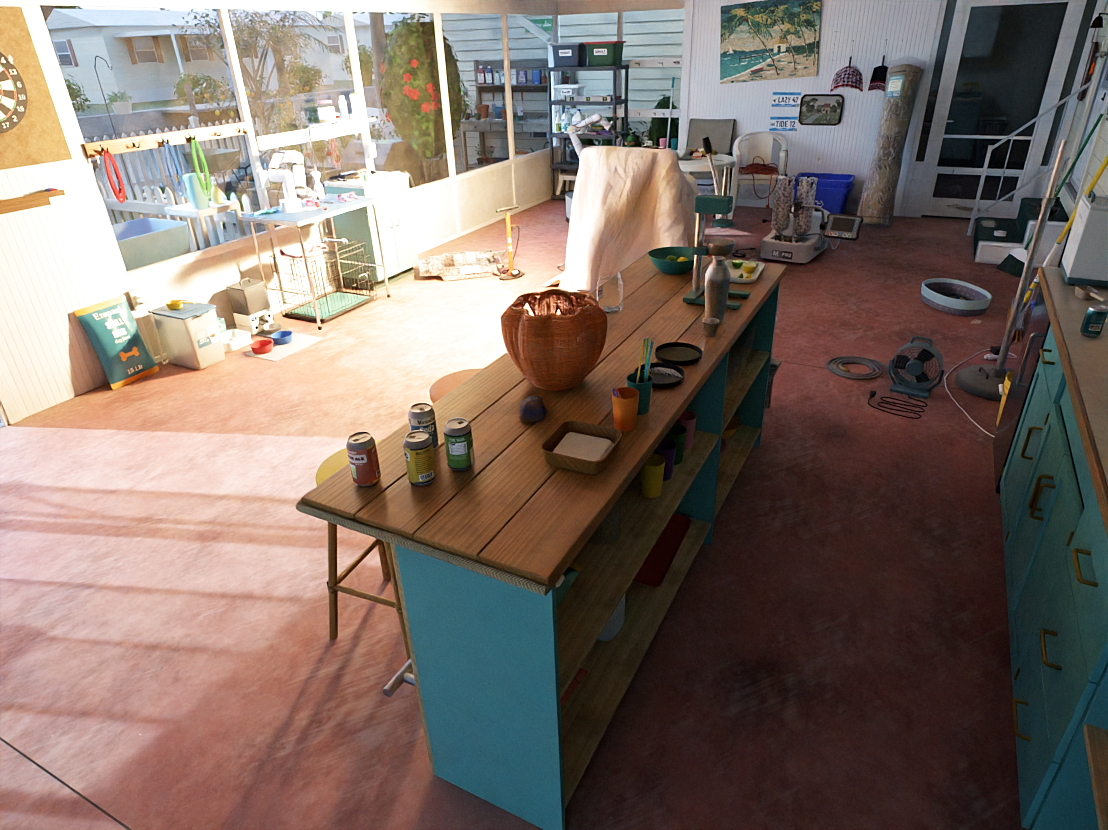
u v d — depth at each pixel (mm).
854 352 4505
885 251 6508
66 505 3266
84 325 4228
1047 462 2284
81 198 4126
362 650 2421
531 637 1523
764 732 2085
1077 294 2686
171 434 3842
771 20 7437
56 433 3897
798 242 6187
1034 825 1690
